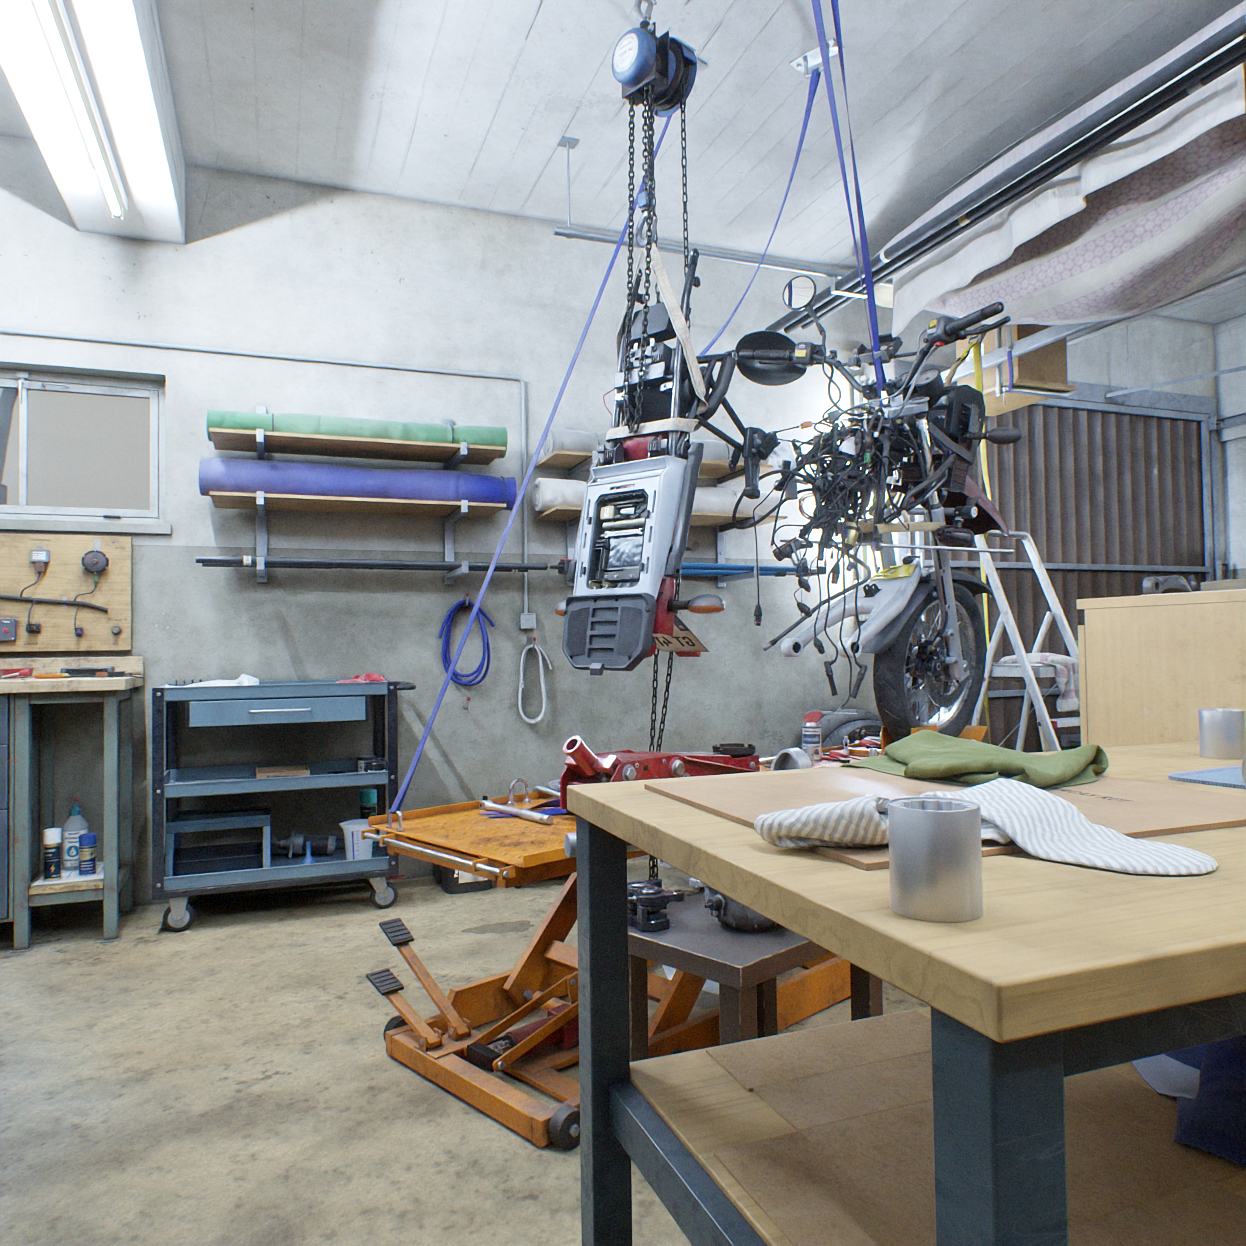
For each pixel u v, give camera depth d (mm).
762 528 4535
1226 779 769
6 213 3433
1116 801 667
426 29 2886
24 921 3005
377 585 3871
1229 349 5630
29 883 3028
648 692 4294
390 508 3716
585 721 4180
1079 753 776
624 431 2576
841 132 3501
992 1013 330
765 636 4524
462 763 3975
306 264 3809
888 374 4832
